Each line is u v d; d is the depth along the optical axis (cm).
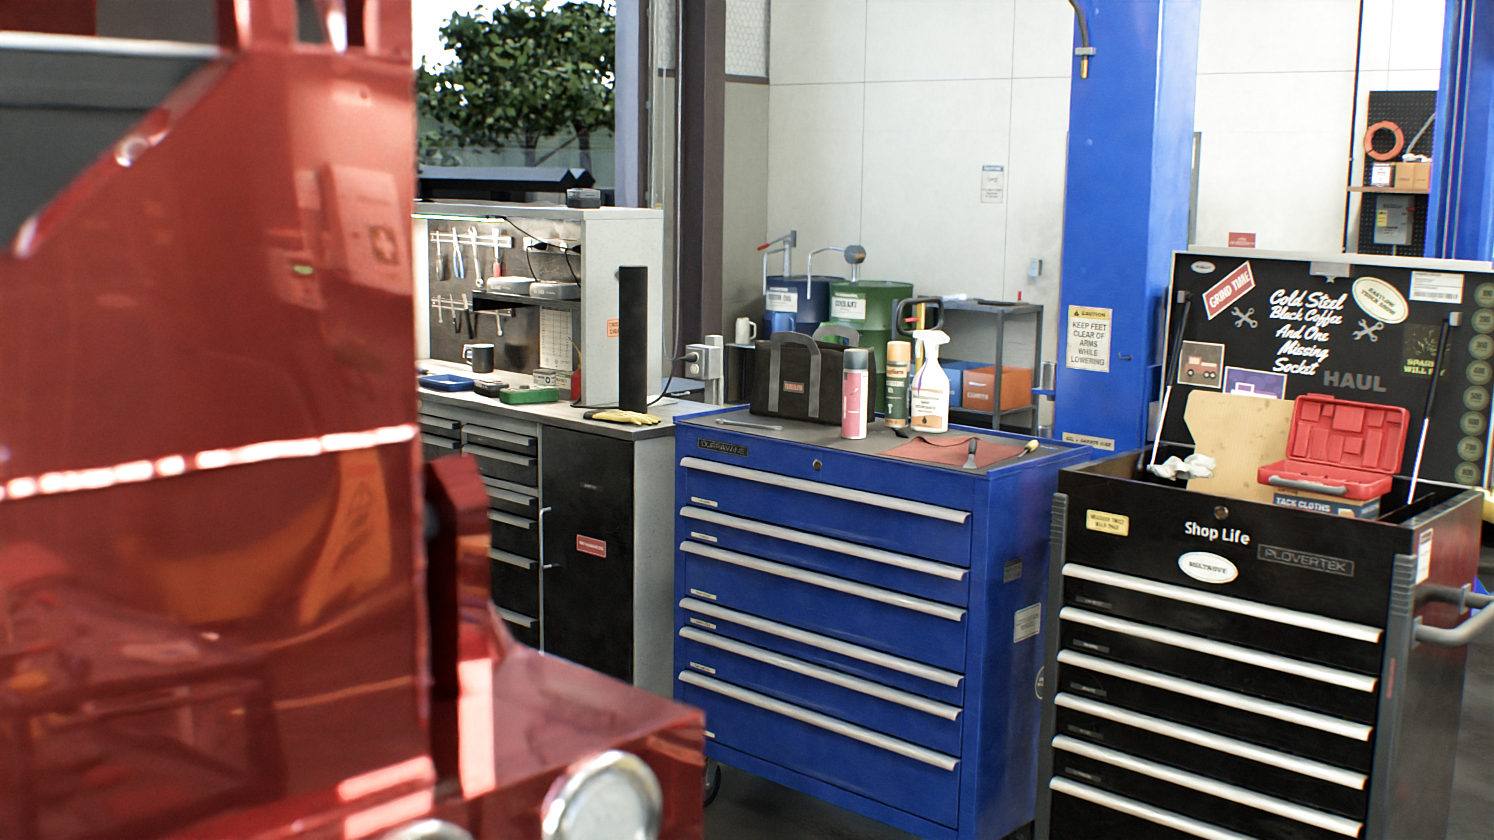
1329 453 330.0
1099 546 325.4
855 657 375.4
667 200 1041.4
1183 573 312.4
